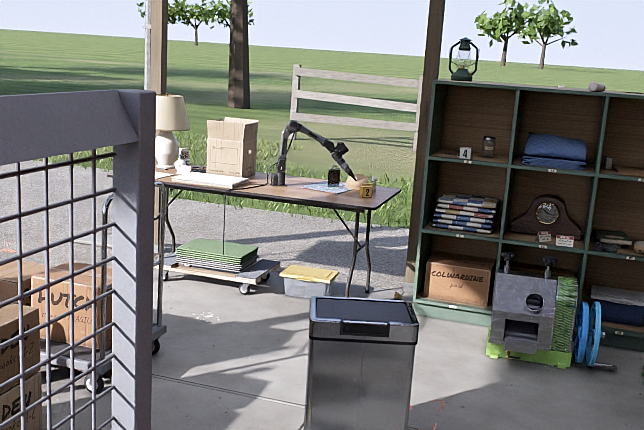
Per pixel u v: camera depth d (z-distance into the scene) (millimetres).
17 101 779
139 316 1009
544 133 4919
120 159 970
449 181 5162
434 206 5193
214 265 5220
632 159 4788
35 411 3172
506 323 4459
